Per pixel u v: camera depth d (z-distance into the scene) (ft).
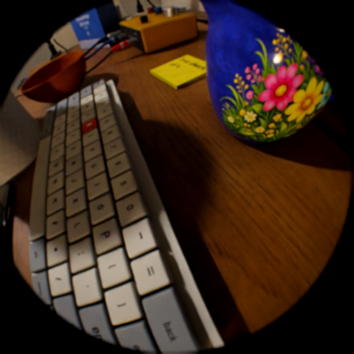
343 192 0.344
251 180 0.411
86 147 0.447
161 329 0.203
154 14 1.092
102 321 0.221
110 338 0.204
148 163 0.496
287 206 0.359
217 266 0.320
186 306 0.236
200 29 1.181
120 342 0.199
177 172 0.461
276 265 0.299
